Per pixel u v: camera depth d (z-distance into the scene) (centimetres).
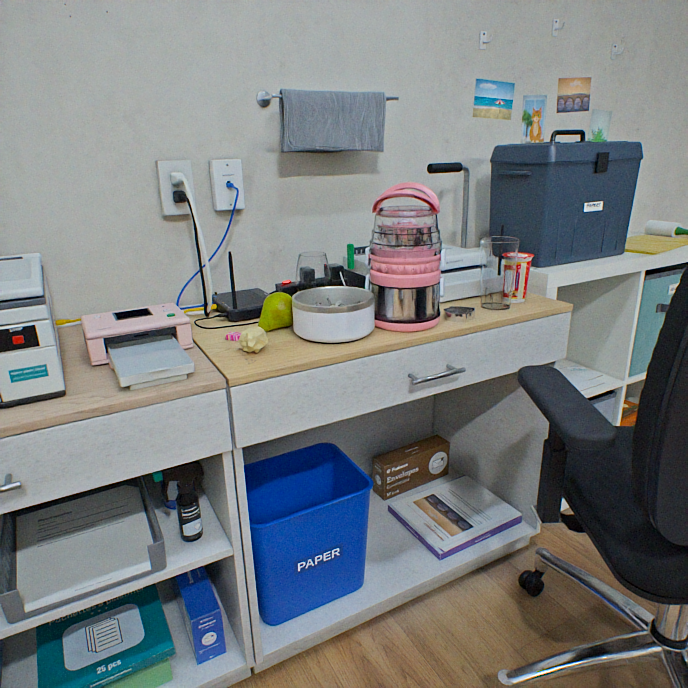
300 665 120.1
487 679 115.9
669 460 69.0
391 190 111.0
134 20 112.2
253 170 132.7
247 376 91.6
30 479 79.4
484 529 146.1
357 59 137.3
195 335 111.6
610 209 146.2
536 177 135.4
